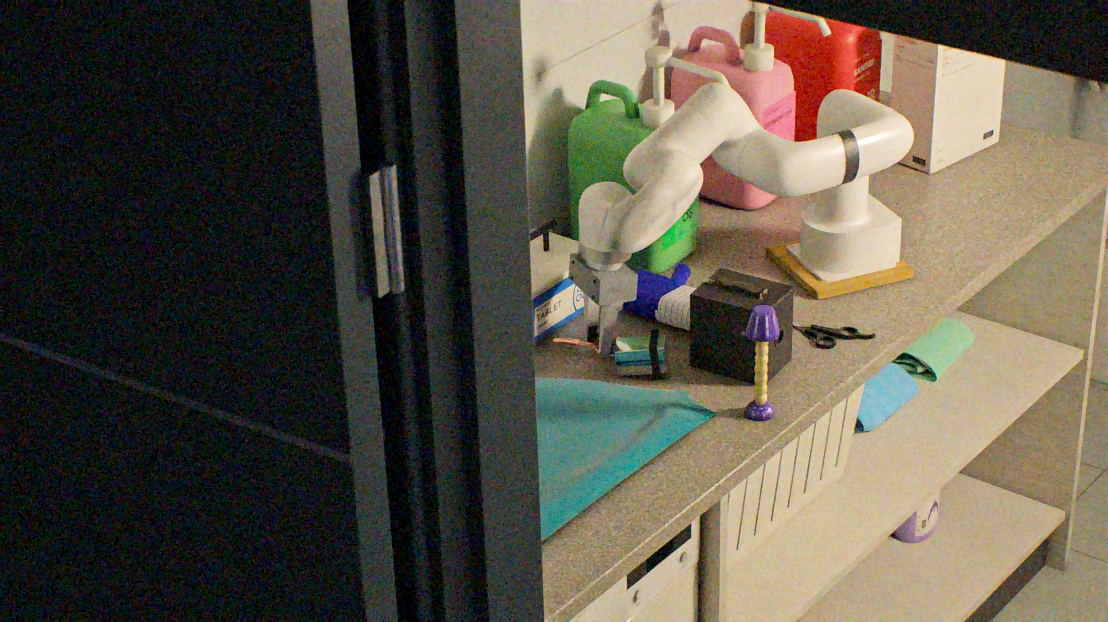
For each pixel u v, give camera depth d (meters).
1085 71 1.085
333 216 1.424
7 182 1.602
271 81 1.394
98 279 1.591
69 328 1.639
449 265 1.533
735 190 3.466
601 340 3.041
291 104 1.393
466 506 1.641
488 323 1.572
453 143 1.489
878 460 3.533
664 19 3.479
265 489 1.588
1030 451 4.005
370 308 1.489
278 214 1.447
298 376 1.510
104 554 1.748
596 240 2.961
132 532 1.712
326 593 1.602
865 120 3.084
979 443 3.569
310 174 1.412
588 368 3.044
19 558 1.825
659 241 3.256
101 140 1.518
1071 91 4.938
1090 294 3.775
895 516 3.387
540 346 3.104
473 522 1.655
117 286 1.582
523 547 1.725
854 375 3.005
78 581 1.788
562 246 3.175
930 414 3.655
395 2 1.412
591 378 3.019
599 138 3.230
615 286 2.981
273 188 1.438
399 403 1.559
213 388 1.571
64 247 1.597
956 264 3.289
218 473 1.613
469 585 1.677
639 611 2.823
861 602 3.780
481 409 1.598
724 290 2.987
